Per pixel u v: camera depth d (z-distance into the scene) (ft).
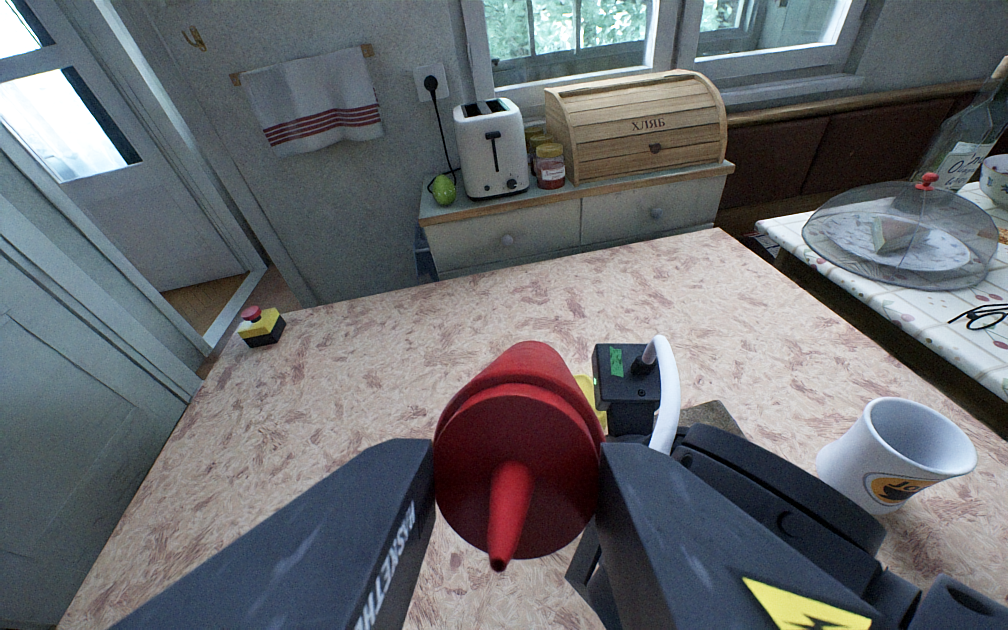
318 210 3.640
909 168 3.927
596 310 2.283
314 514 0.200
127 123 5.999
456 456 0.298
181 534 1.497
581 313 2.282
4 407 3.099
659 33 3.043
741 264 2.435
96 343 4.069
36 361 3.429
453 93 3.106
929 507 1.180
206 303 7.586
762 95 3.305
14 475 3.059
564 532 0.284
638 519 0.195
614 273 2.558
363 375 2.125
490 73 3.106
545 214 2.856
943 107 3.466
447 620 1.161
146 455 4.380
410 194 3.672
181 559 1.413
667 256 2.630
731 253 2.550
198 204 7.187
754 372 1.749
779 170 3.740
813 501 0.270
